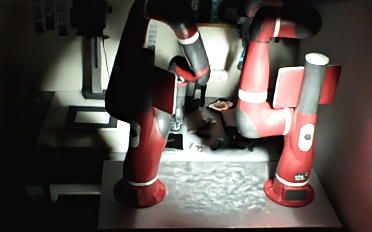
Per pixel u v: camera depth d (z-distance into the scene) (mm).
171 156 2354
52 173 3109
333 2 2244
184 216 1966
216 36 2709
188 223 1934
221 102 2794
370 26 1857
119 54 1989
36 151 2315
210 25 2466
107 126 2470
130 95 1913
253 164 2298
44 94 2779
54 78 2785
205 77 2186
